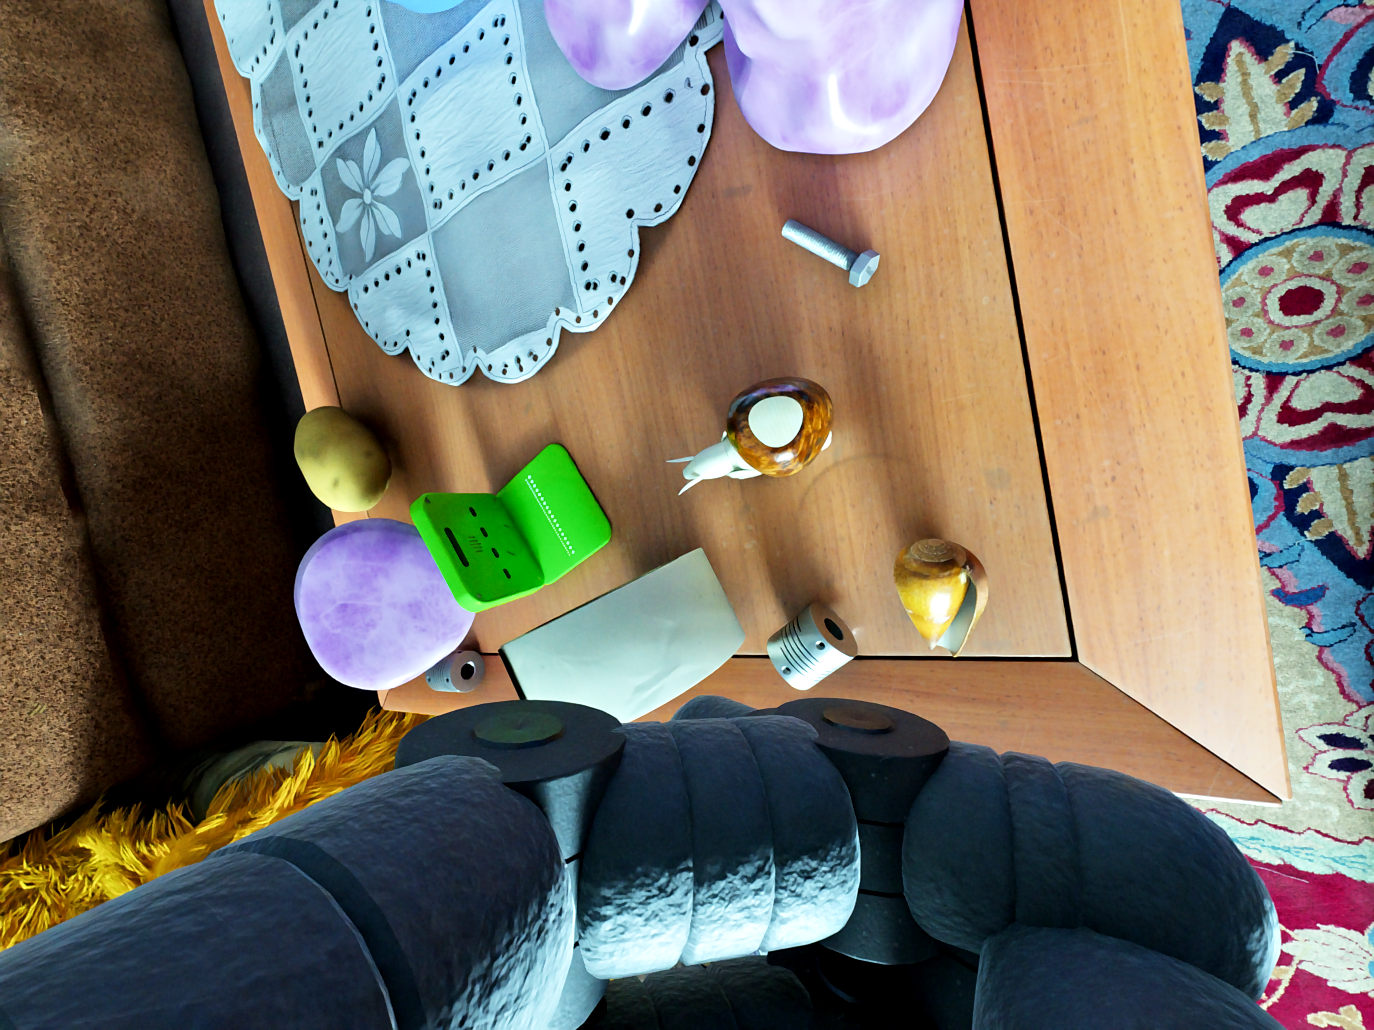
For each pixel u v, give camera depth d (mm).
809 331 238
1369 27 450
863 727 61
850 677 253
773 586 266
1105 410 190
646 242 271
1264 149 491
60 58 557
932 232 208
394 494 415
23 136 523
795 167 230
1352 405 489
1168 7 167
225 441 637
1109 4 173
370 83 349
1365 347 479
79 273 543
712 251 254
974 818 51
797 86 191
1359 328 479
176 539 581
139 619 559
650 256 271
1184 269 174
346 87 364
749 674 281
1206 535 182
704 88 244
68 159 549
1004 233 203
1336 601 514
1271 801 185
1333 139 470
